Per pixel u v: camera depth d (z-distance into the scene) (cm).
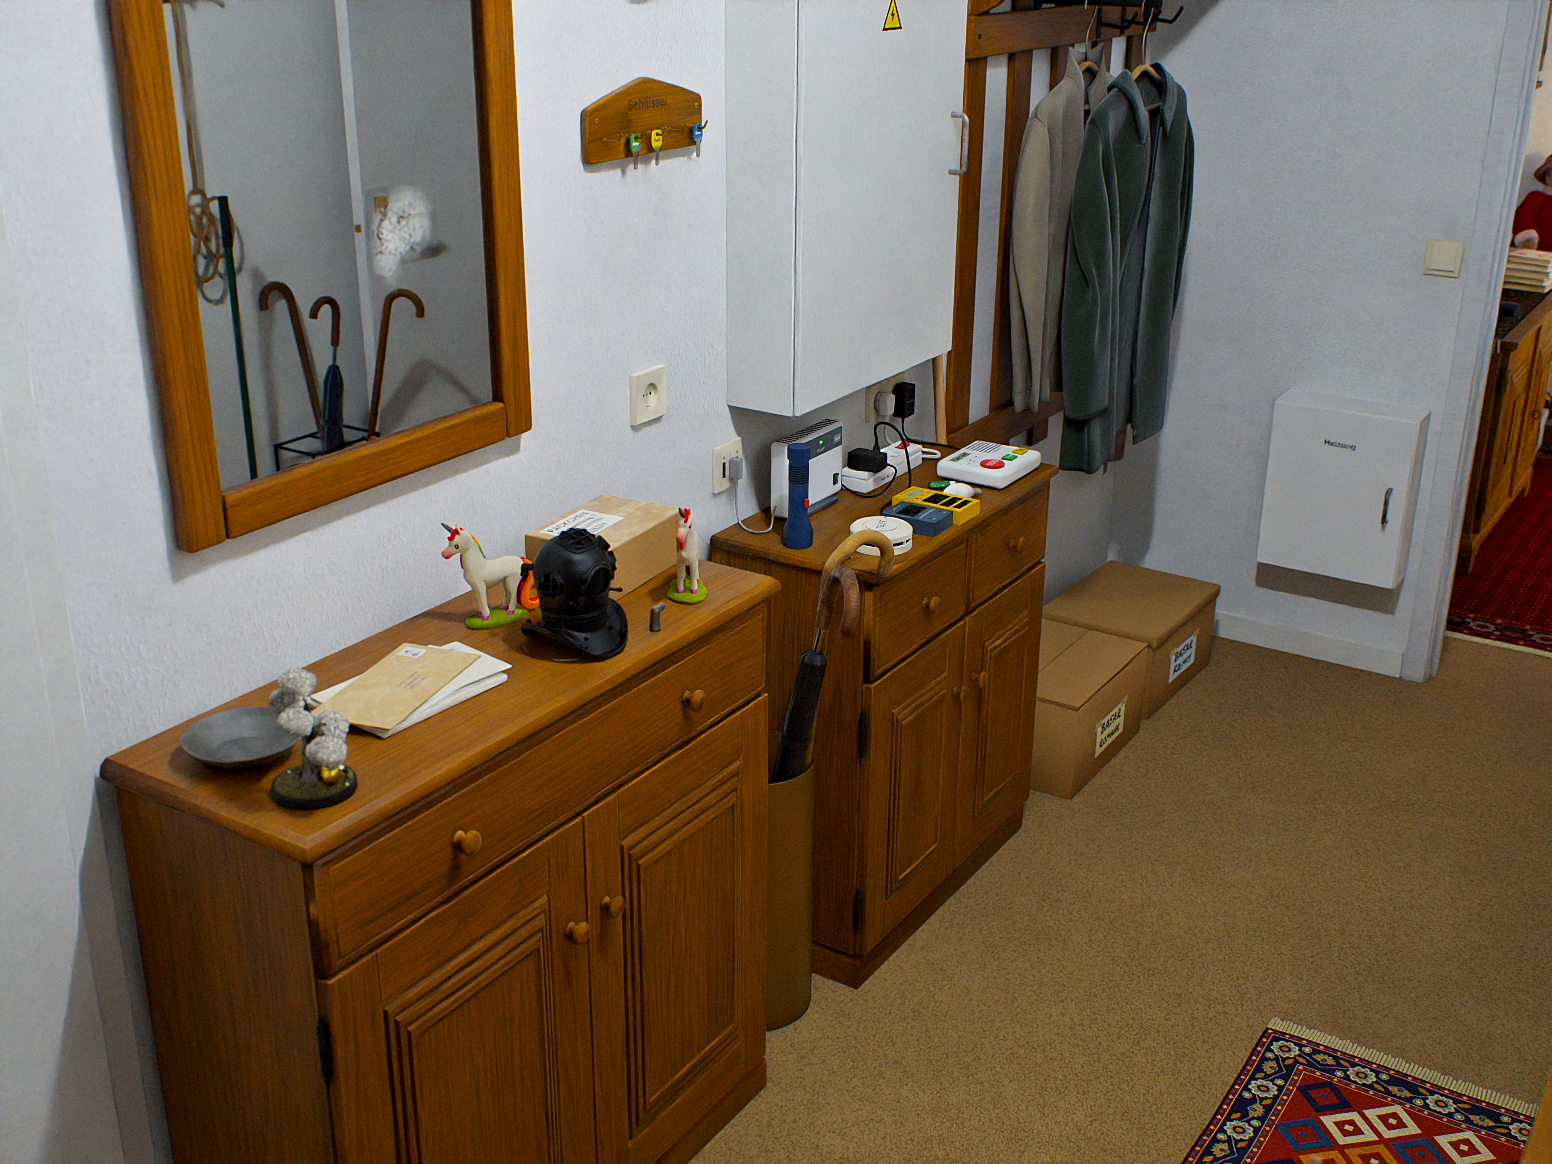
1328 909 327.5
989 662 317.4
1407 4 378.5
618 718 217.6
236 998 192.1
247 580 205.1
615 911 221.7
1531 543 516.2
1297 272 410.1
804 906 286.5
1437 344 397.6
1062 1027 292.4
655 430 270.5
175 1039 202.3
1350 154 395.0
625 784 223.3
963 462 314.7
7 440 172.5
